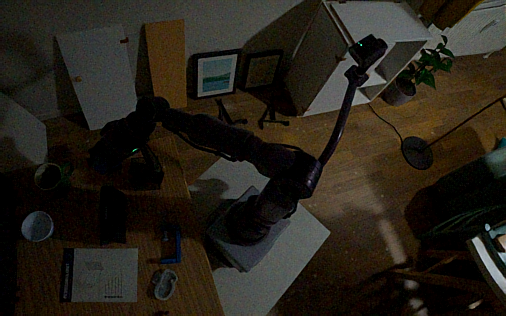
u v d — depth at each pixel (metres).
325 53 1.609
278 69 2.034
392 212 1.965
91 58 1.388
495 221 1.571
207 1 1.391
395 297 1.738
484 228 1.134
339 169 2.008
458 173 1.751
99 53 1.386
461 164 2.275
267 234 0.904
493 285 1.087
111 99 1.628
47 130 1.685
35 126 1.566
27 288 0.754
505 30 2.468
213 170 1.159
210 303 0.847
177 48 1.550
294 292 1.634
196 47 1.649
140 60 1.593
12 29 1.152
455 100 2.561
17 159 1.318
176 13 1.393
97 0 1.167
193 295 0.846
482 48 2.643
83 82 1.472
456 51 2.520
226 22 1.555
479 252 1.113
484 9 2.029
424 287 1.801
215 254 0.996
